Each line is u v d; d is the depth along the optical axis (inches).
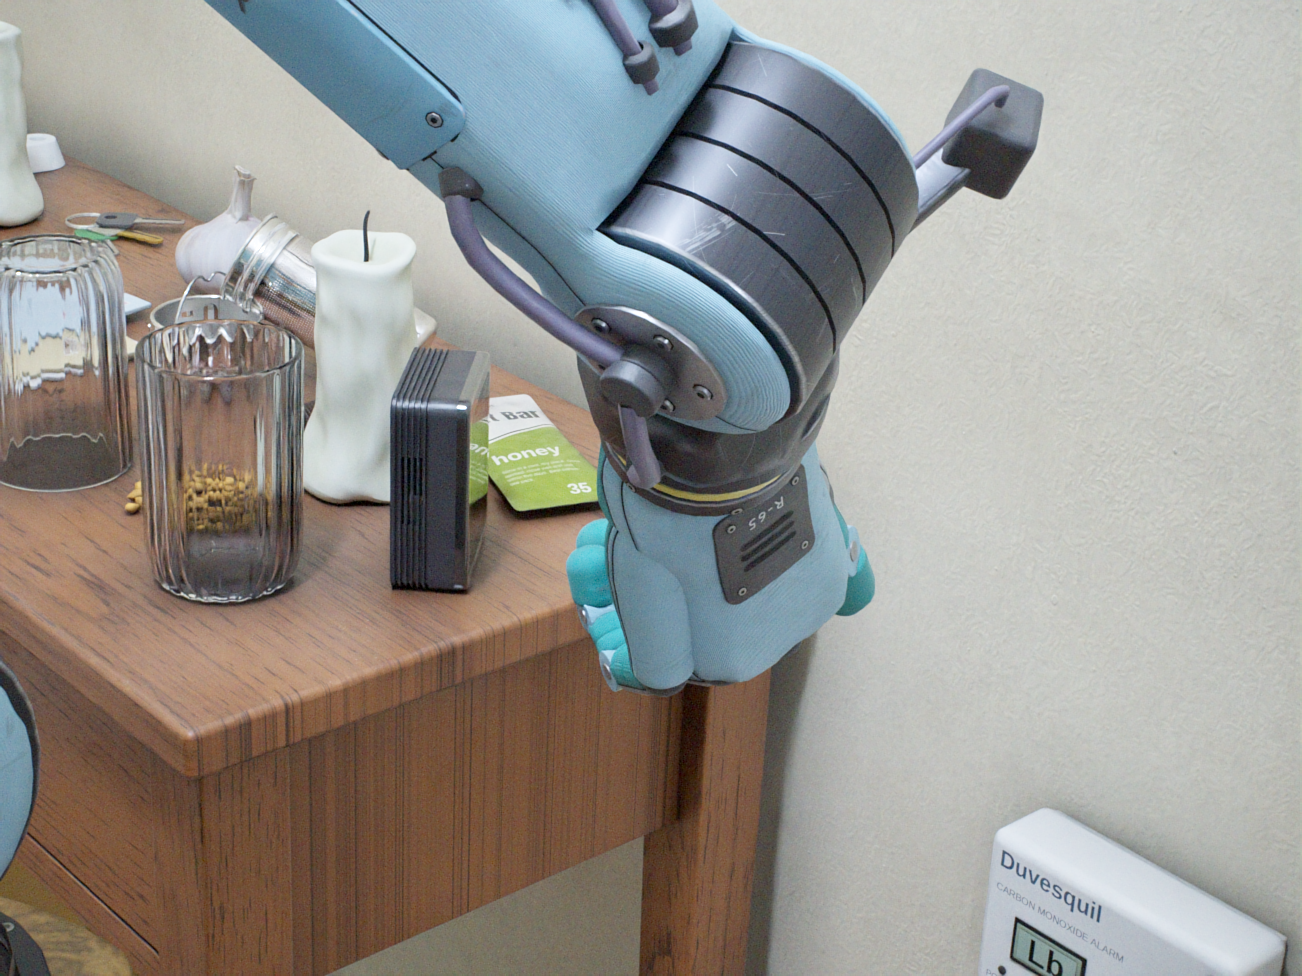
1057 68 35.28
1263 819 35.78
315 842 37.21
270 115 52.61
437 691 36.32
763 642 27.86
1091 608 37.40
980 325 37.74
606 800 41.60
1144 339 35.27
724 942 44.38
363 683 35.19
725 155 21.08
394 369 39.74
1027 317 36.92
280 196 53.12
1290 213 32.77
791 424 24.02
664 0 20.53
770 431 23.74
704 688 41.53
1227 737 35.92
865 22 38.06
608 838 42.00
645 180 21.16
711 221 20.78
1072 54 34.99
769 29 39.79
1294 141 32.44
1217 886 36.81
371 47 20.08
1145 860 37.66
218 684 34.64
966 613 39.59
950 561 39.58
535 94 20.26
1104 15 34.36
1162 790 37.19
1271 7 32.21
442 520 37.00
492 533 39.73
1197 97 33.49
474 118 20.37
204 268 48.33
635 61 20.41
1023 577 38.33
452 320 49.10
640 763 41.87
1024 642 38.68
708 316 20.76
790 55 21.76
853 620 41.81
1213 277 34.03
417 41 20.06
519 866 40.66
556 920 51.66
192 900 35.58
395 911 38.98
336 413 39.97
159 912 36.61
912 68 37.52
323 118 50.99
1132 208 34.84
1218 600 35.41
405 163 21.25
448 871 39.50
